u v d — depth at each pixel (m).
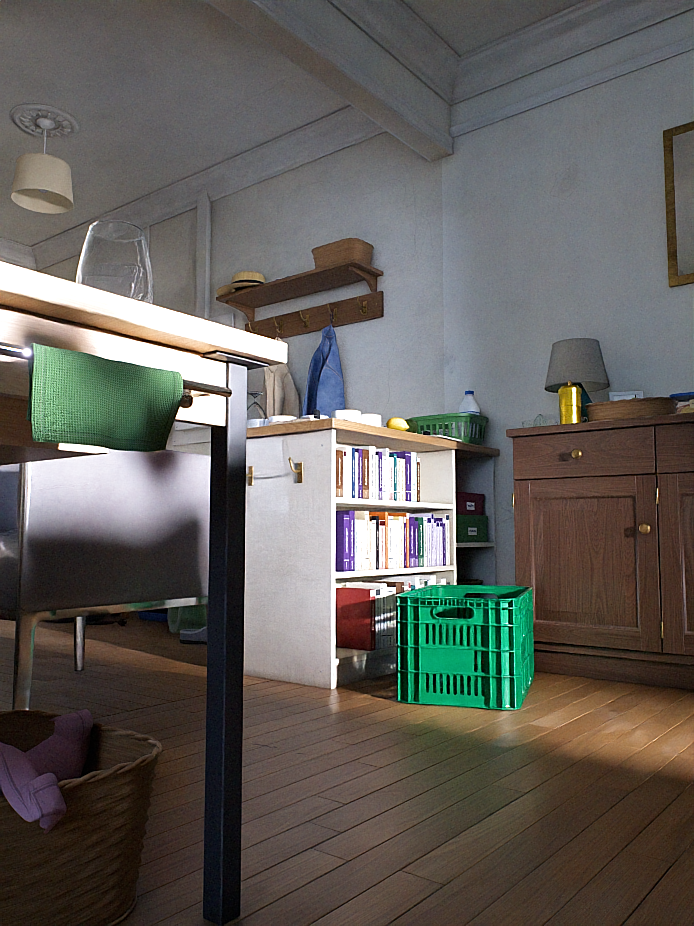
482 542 3.186
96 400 0.749
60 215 5.135
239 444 1.007
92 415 0.742
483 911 0.978
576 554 2.581
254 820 1.286
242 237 4.426
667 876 1.077
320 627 2.415
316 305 4.028
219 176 4.486
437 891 1.032
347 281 3.853
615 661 2.513
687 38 2.909
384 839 1.208
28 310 0.788
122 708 2.111
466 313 3.455
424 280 3.610
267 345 1.001
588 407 2.650
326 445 2.453
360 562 2.542
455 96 3.549
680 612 2.361
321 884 1.052
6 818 0.828
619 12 3.056
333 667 2.385
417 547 2.818
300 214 4.148
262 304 4.241
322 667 2.398
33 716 1.223
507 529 3.253
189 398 0.935
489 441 3.336
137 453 2.109
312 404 3.886
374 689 2.372
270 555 2.573
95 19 3.178
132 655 3.031
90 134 4.093
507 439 3.283
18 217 5.168
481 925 0.942
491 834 1.228
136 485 2.096
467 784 1.473
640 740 1.788
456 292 3.495
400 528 2.738
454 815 1.310
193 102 3.789
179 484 2.226
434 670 2.165
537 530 2.679
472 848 1.173
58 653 3.081
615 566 2.497
